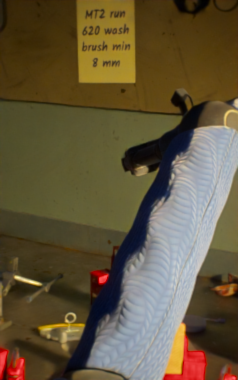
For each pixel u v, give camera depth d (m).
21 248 1.574
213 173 0.738
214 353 1.068
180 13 1.339
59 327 1.120
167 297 0.631
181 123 0.827
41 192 1.632
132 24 1.397
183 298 0.655
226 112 0.801
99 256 1.532
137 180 1.487
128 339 0.596
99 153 1.524
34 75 1.552
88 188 1.559
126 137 1.479
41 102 1.558
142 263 0.649
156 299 0.626
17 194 1.672
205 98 1.349
